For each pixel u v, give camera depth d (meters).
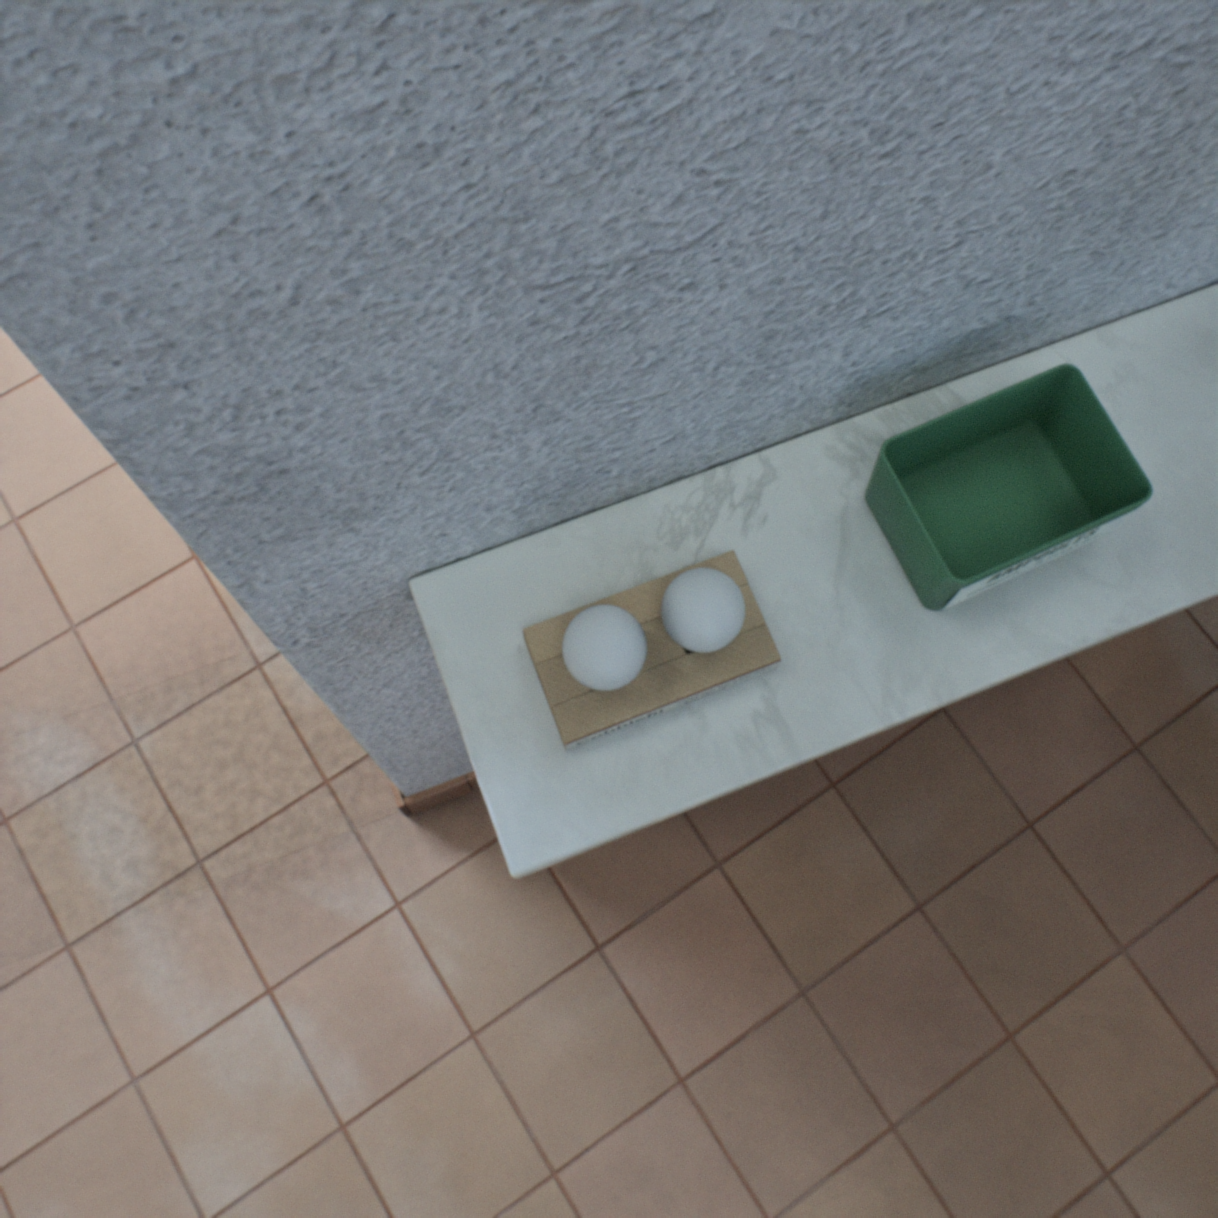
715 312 0.884
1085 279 1.094
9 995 1.939
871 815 2.052
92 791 2.041
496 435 0.928
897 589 1.119
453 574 1.116
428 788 1.960
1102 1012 1.961
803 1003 1.957
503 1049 1.928
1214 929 2.004
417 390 0.823
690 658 1.059
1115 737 2.100
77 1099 1.894
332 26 0.522
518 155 0.645
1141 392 1.186
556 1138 1.889
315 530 0.957
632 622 1.002
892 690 1.089
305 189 0.606
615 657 0.985
